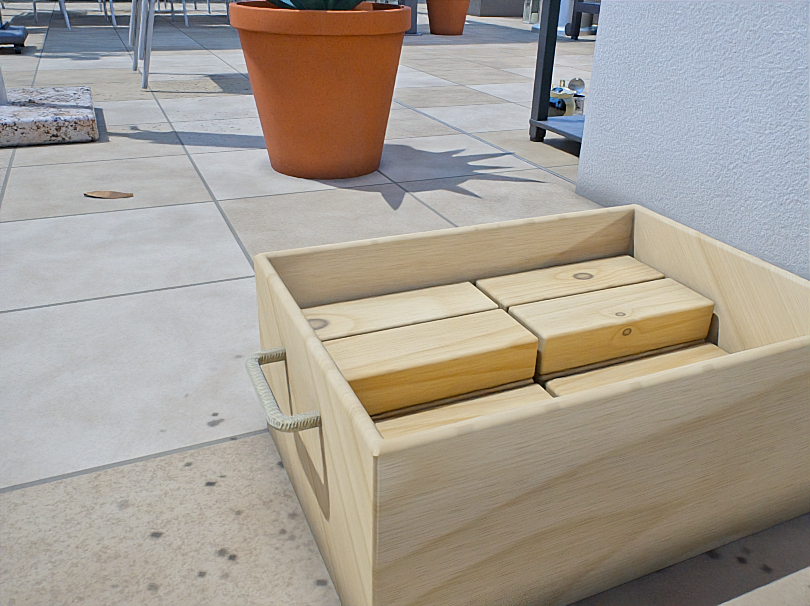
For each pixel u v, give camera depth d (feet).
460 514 1.463
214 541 1.947
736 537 1.989
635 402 1.543
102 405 2.518
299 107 4.850
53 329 3.014
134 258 3.739
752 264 2.206
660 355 2.295
